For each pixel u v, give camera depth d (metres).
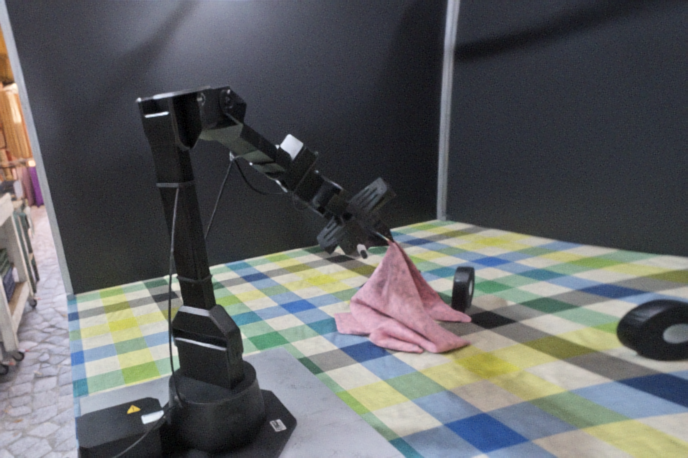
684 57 1.092
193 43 1.331
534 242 1.339
